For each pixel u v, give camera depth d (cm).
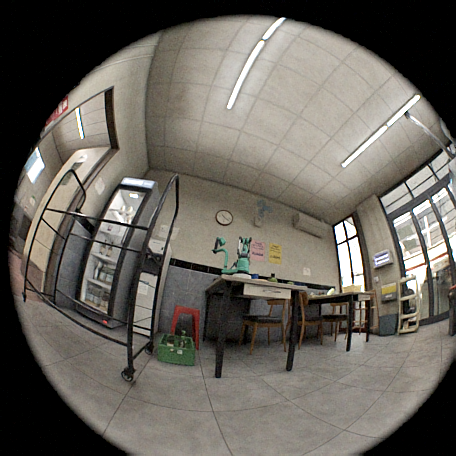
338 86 69.1
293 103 115.7
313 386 59.1
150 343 79.4
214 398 48.0
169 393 42.1
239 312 205.2
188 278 196.8
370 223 229.0
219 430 23.5
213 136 177.5
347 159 171.8
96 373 25.4
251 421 31.2
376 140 117.9
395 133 84.9
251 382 71.6
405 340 75.6
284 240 278.9
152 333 83.0
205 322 175.7
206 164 230.8
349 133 130.8
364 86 47.6
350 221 363.1
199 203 242.4
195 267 205.4
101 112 75.1
